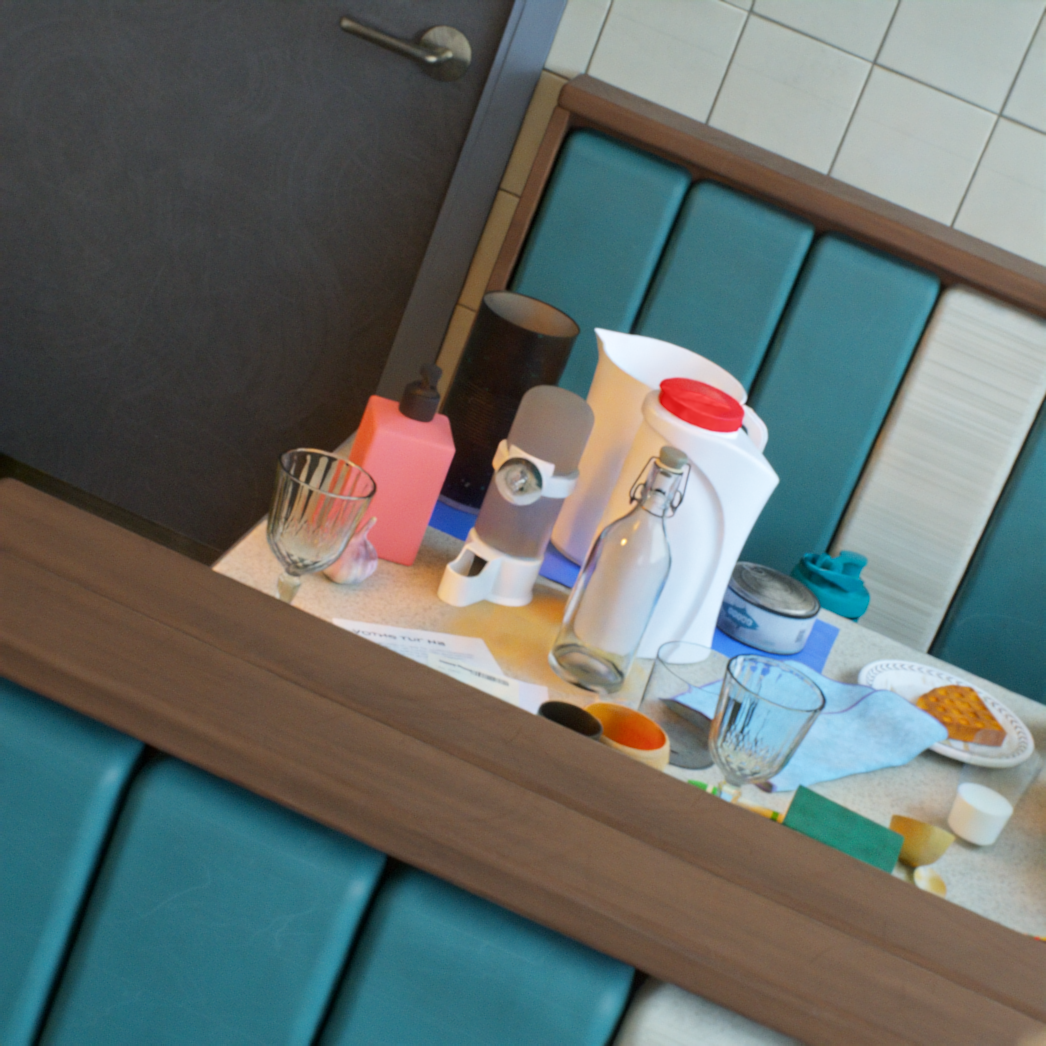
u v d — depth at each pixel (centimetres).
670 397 244.2
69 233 346.3
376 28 322.0
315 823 156.2
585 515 265.2
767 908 154.9
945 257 307.3
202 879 155.6
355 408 343.7
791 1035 148.4
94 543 166.8
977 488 314.3
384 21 327.5
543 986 152.4
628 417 260.1
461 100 328.1
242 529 352.8
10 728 156.4
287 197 337.4
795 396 316.5
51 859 157.5
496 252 331.5
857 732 254.4
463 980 153.4
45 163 344.2
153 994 158.2
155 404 350.5
